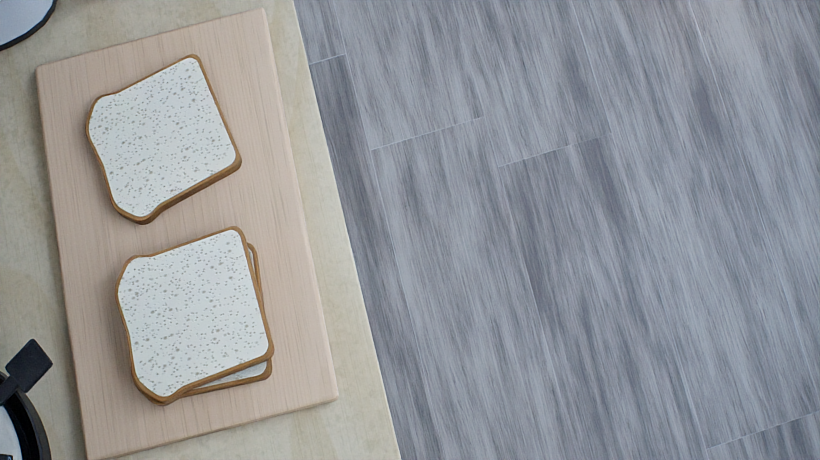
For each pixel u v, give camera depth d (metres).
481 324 1.633
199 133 0.835
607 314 1.633
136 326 0.788
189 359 0.782
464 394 1.609
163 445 0.799
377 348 1.627
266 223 0.829
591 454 1.584
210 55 0.863
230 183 0.837
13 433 0.770
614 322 1.630
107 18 0.889
